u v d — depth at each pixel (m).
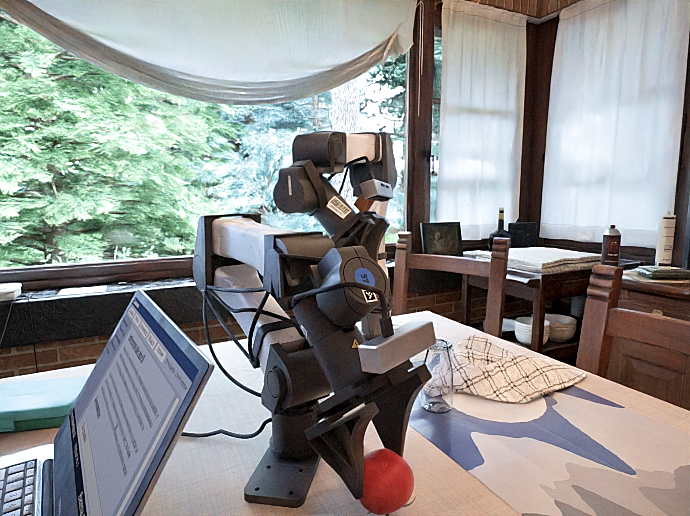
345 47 2.028
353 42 2.037
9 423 0.622
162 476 0.532
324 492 0.502
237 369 0.852
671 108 1.987
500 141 2.533
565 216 2.498
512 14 2.445
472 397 0.724
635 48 2.096
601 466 0.545
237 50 1.786
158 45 1.663
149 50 1.638
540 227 2.630
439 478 0.525
